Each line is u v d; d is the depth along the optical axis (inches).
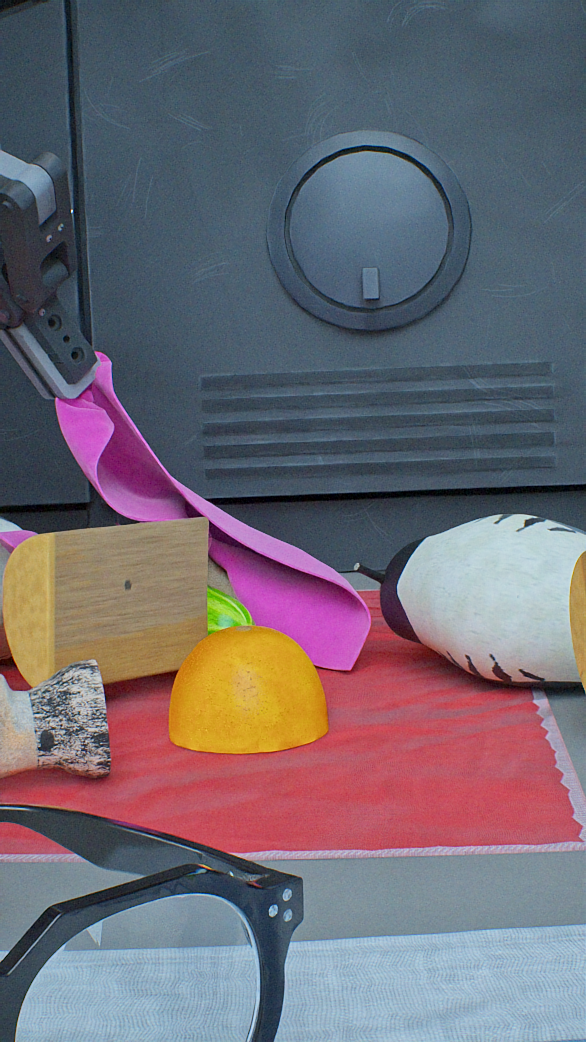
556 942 12.25
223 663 18.80
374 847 14.91
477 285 31.11
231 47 30.87
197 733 18.75
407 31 30.58
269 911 9.31
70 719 17.18
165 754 18.74
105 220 31.49
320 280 31.04
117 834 11.13
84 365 23.33
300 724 18.79
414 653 24.06
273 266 31.36
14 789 17.45
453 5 30.45
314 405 31.59
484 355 31.28
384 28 30.61
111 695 22.09
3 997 8.07
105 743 17.21
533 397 31.25
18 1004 8.14
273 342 31.55
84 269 32.36
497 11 30.40
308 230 30.93
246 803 16.57
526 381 31.28
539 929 12.55
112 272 31.61
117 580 21.19
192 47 30.93
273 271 31.38
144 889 8.62
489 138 30.73
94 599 20.90
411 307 30.90
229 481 31.97
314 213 30.88
